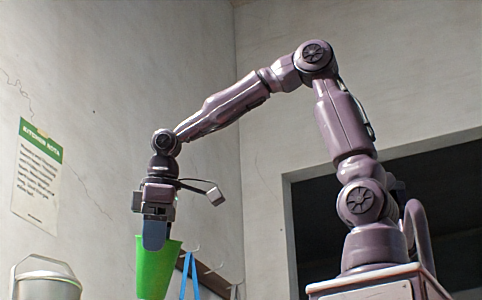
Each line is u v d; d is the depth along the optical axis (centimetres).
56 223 240.6
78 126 264.8
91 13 290.6
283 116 395.5
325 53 143.4
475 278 710.8
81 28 281.5
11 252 218.6
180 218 318.5
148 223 138.9
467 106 358.3
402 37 387.4
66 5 275.7
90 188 262.8
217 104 145.5
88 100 274.5
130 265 274.8
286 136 389.8
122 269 269.4
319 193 650.6
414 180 638.2
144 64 320.8
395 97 374.9
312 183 634.7
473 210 692.4
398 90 375.9
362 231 123.9
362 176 130.2
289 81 145.1
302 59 144.0
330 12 411.2
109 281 260.3
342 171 132.2
